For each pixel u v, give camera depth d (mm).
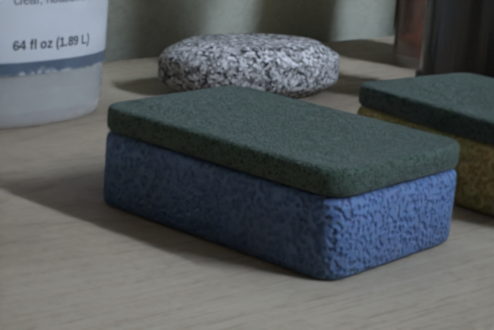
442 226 398
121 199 408
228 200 379
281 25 753
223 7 717
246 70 569
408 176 377
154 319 326
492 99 466
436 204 392
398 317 341
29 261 359
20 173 443
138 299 339
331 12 780
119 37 671
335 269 361
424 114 451
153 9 683
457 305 353
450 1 583
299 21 762
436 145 391
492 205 433
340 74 662
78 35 512
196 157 388
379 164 365
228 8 720
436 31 592
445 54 589
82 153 474
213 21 715
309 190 360
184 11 698
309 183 358
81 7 510
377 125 410
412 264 383
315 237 360
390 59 716
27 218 396
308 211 360
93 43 521
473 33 581
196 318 329
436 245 400
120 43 673
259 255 375
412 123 457
